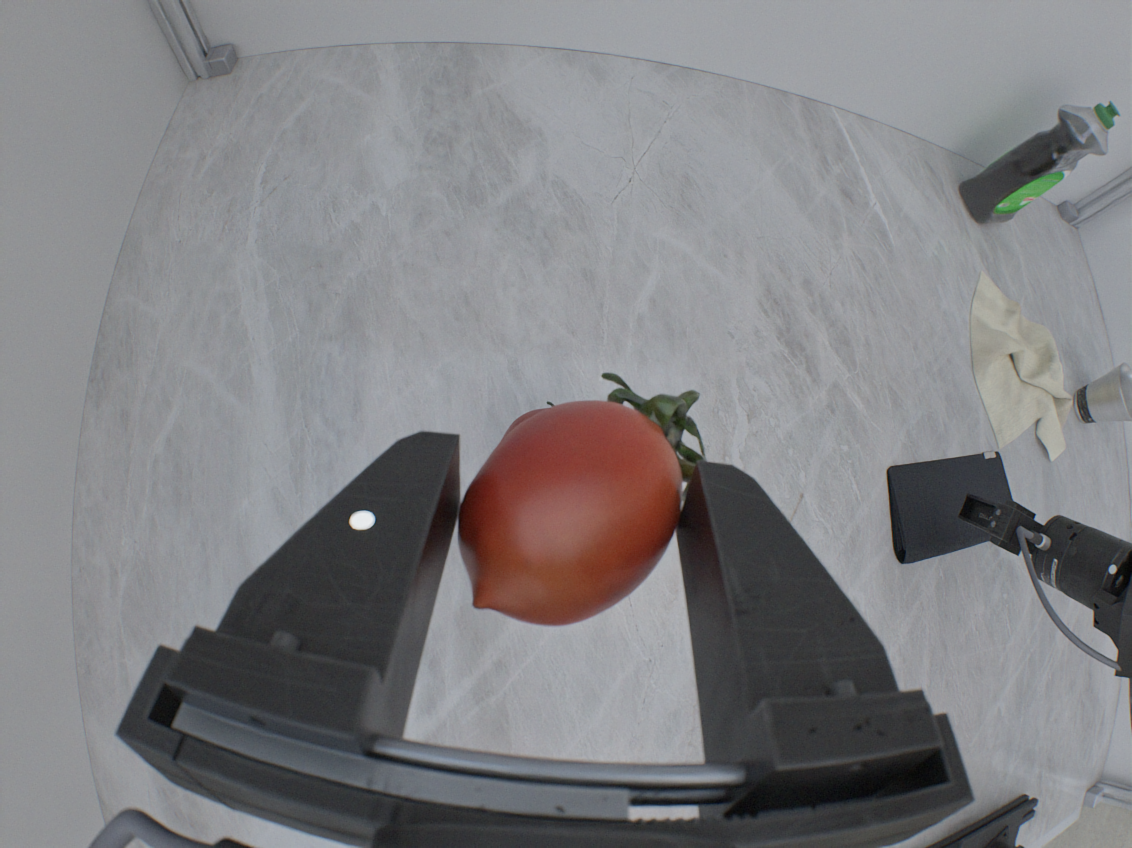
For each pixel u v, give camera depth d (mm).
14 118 209
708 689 103
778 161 515
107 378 381
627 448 133
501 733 378
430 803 66
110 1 261
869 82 496
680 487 144
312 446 400
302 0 400
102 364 382
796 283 486
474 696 381
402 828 55
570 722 386
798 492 446
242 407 397
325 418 405
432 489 120
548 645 396
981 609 453
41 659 279
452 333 431
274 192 434
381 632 88
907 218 531
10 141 214
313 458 398
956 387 496
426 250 442
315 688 70
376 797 63
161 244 410
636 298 458
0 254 237
